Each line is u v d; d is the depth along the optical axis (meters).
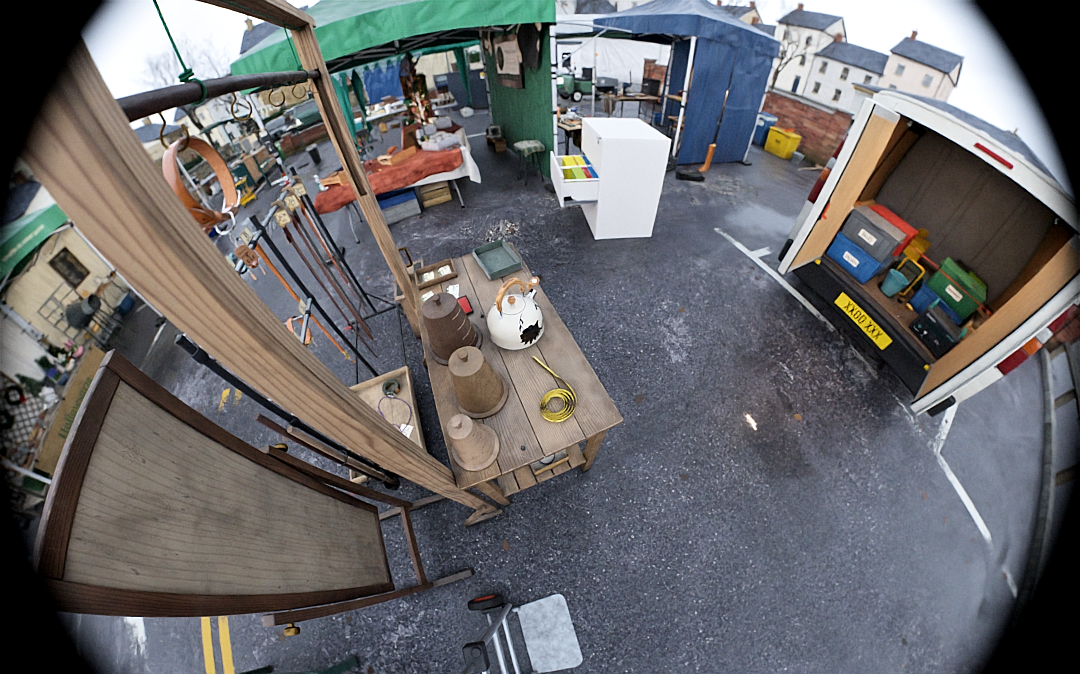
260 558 0.429
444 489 0.794
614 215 2.612
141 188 0.103
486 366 0.848
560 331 1.139
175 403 0.349
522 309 1.040
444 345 1.011
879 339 1.433
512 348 1.090
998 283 1.077
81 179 0.063
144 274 0.130
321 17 1.485
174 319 0.167
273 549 0.481
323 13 1.505
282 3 0.317
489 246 1.464
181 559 0.249
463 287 1.327
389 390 1.750
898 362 1.322
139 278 0.128
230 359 0.226
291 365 0.276
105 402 0.203
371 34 1.599
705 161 3.917
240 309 0.211
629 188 2.390
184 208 0.148
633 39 4.130
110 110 0.064
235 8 0.220
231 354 0.223
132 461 0.229
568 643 1.021
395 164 2.708
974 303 0.927
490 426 0.922
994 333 0.570
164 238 0.127
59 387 1.166
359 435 0.422
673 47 4.355
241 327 0.211
